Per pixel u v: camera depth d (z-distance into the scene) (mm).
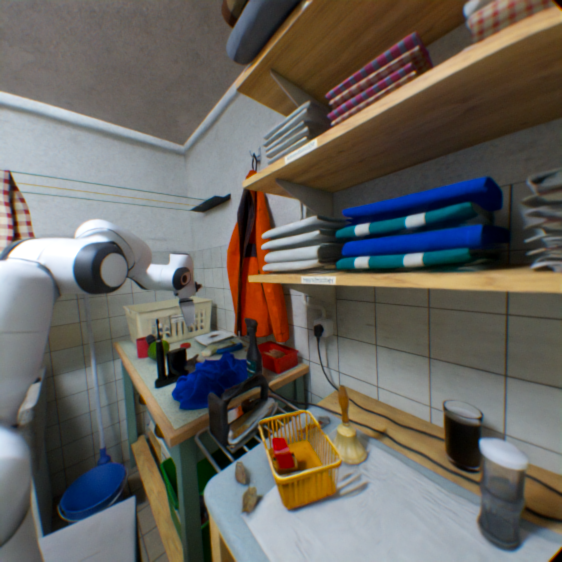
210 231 1668
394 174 708
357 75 501
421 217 422
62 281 426
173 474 1149
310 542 396
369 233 499
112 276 448
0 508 288
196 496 730
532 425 541
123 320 1639
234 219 1409
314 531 412
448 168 612
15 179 1306
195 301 1836
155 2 887
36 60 1095
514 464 353
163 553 1126
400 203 439
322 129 659
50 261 419
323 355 978
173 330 1460
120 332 1630
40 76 1185
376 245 483
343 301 879
